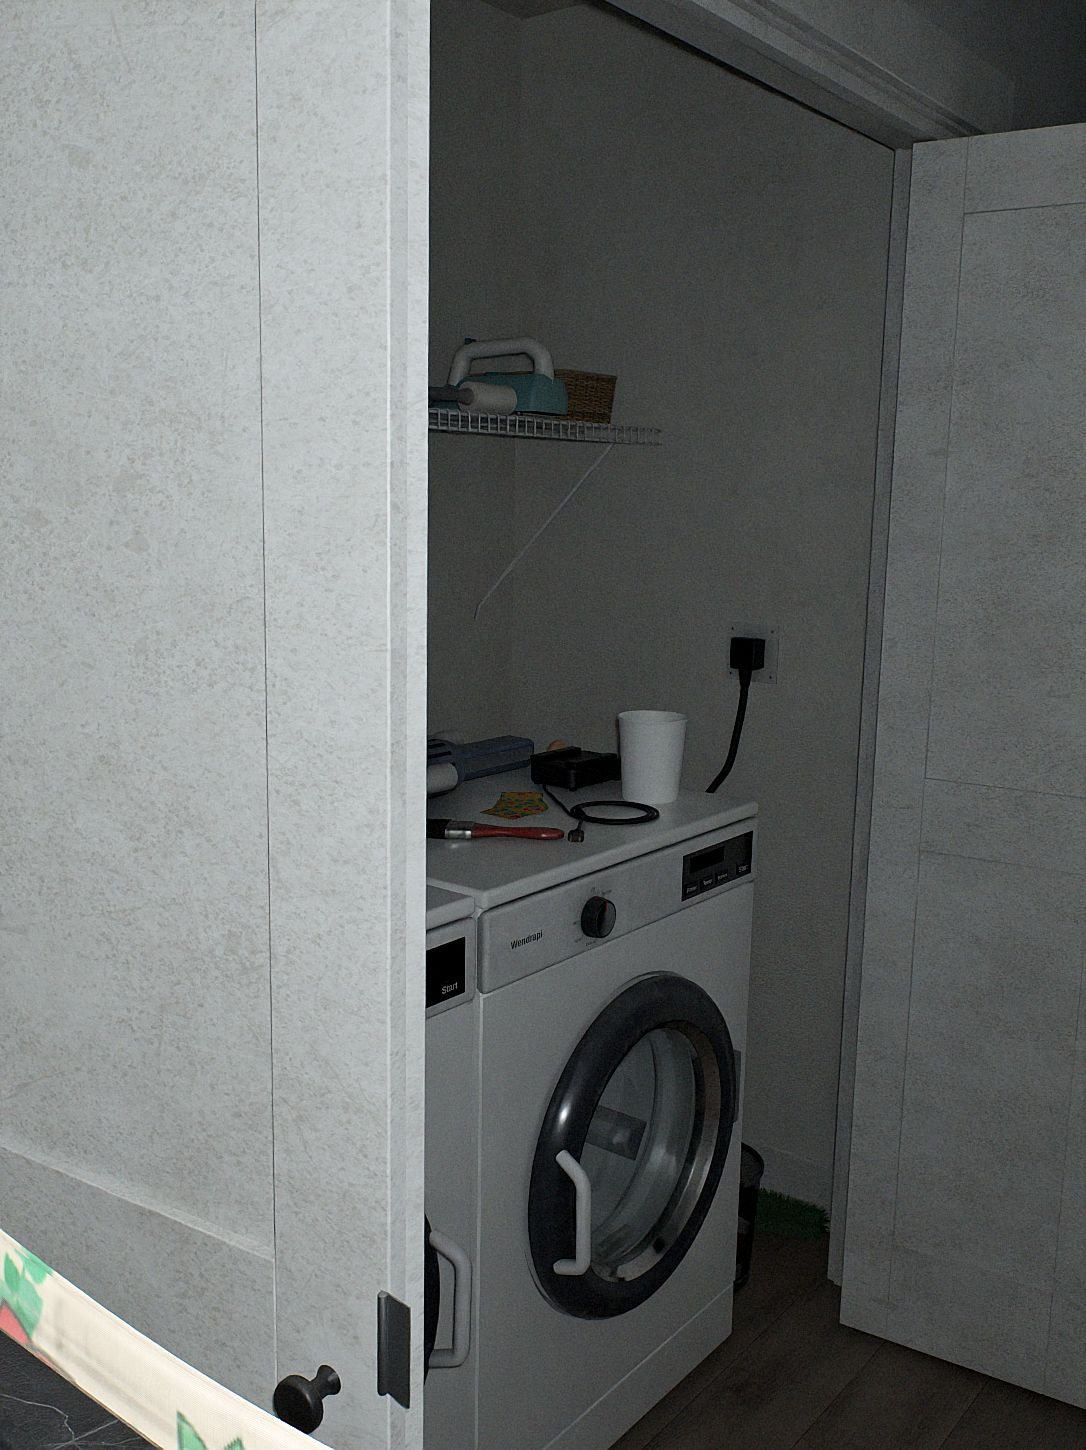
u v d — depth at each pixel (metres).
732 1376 2.264
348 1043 0.723
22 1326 0.196
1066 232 1.964
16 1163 0.901
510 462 2.974
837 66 1.773
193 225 0.716
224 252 0.707
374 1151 0.724
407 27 0.634
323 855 0.715
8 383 0.813
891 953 2.246
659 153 2.667
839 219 2.453
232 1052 0.786
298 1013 0.740
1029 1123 2.169
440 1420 1.701
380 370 0.652
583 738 2.962
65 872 0.846
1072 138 1.935
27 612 0.832
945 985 2.213
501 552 2.986
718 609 2.710
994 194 2.001
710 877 2.065
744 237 2.575
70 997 0.860
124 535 0.776
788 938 2.703
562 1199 1.779
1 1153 0.909
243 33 0.681
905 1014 2.247
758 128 2.530
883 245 2.408
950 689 2.143
